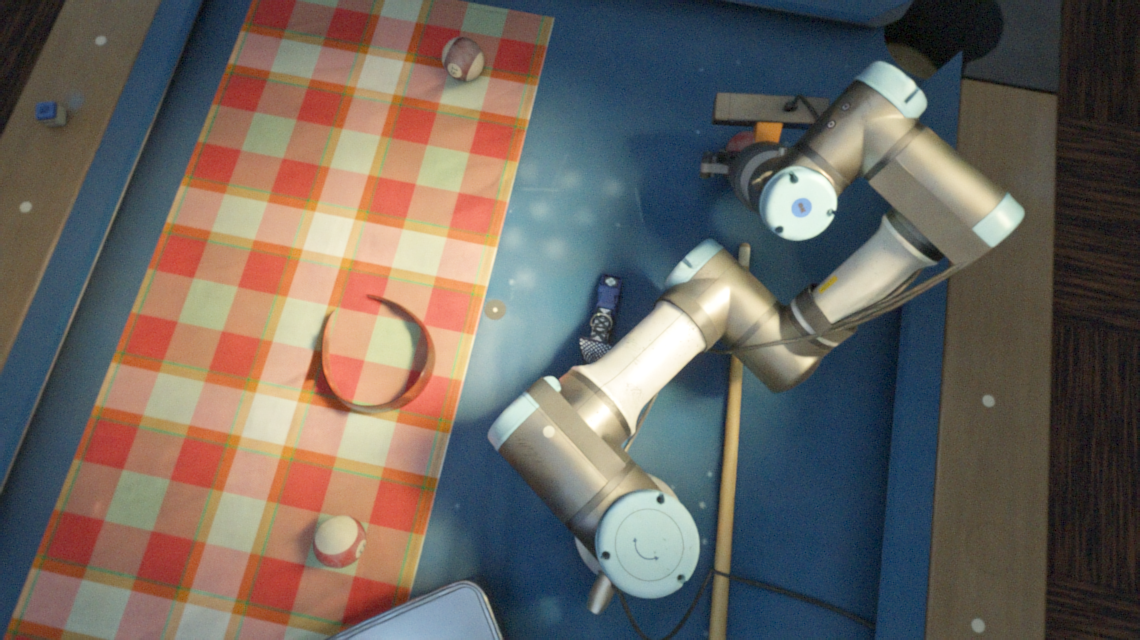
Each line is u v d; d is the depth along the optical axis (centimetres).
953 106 83.2
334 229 82.8
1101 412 153.9
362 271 81.4
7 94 173.1
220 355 78.6
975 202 51.3
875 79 53.1
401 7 91.1
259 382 77.9
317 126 86.4
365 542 70.8
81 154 80.6
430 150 85.6
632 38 90.2
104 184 79.7
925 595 68.6
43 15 179.2
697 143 86.3
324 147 85.6
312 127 86.4
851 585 72.7
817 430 77.0
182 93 87.6
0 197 79.1
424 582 72.5
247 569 72.6
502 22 90.6
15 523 73.8
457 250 82.2
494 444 60.0
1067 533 147.0
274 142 85.8
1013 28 85.8
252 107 87.0
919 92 52.4
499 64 88.9
